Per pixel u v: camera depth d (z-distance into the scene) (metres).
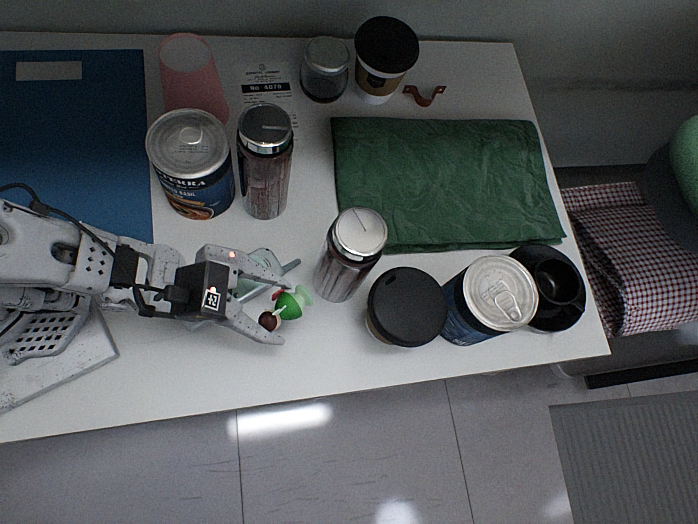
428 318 0.486
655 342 0.923
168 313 0.398
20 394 0.466
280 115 0.454
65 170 0.570
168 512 1.108
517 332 0.609
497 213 0.638
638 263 0.826
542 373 1.397
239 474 1.162
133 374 0.510
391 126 0.647
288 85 0.674
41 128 0.582
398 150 0.639
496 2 0.731
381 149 0.635
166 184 0.506
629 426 1.383
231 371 0.529
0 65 0.601
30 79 0.605
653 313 0.817
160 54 0.529
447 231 0.613
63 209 0.553
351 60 0.711
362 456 1.228
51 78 0.611
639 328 0.825
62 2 0.623
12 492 1.067
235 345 0.539
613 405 1.396
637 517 1.298
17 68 0.607
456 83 0.733
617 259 0.828
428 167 0.644
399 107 0.697
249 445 1.188
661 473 1.353
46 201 0.553
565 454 1.320
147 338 0.525
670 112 1.139
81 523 1.070
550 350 0.609
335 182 0.630
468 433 1.298
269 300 0.564
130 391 0.503
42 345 0.470
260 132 0.444
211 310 0.343
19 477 1.078
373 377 0.555
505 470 1.282
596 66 0.923
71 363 0.484
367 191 0.618
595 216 0.901
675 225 0.584
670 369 1.362
